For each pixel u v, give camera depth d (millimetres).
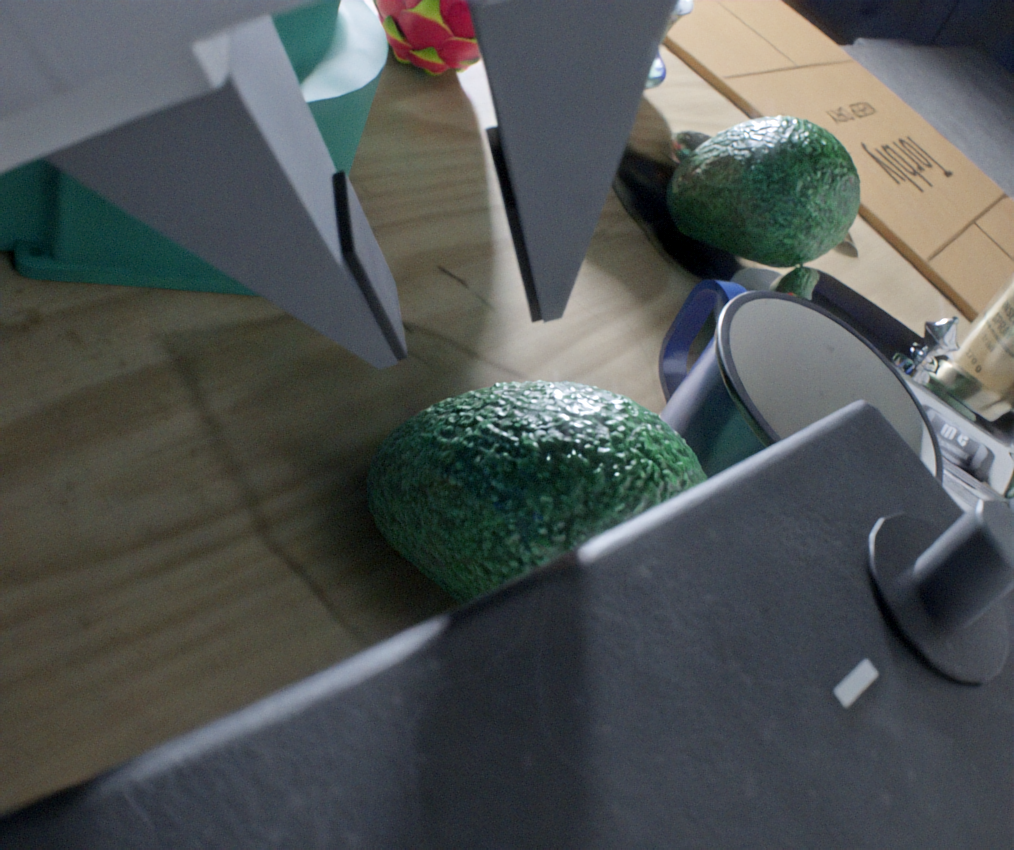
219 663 239
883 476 140
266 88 108
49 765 203
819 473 133
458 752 84
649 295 435
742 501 122
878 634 116
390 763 81
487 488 228
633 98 110
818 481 132
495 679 91
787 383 337
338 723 81
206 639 242
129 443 273
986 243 668
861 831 94
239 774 75
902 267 582
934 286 585
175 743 75
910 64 1202
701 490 122
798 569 118
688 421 289
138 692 225
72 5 61
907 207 638
